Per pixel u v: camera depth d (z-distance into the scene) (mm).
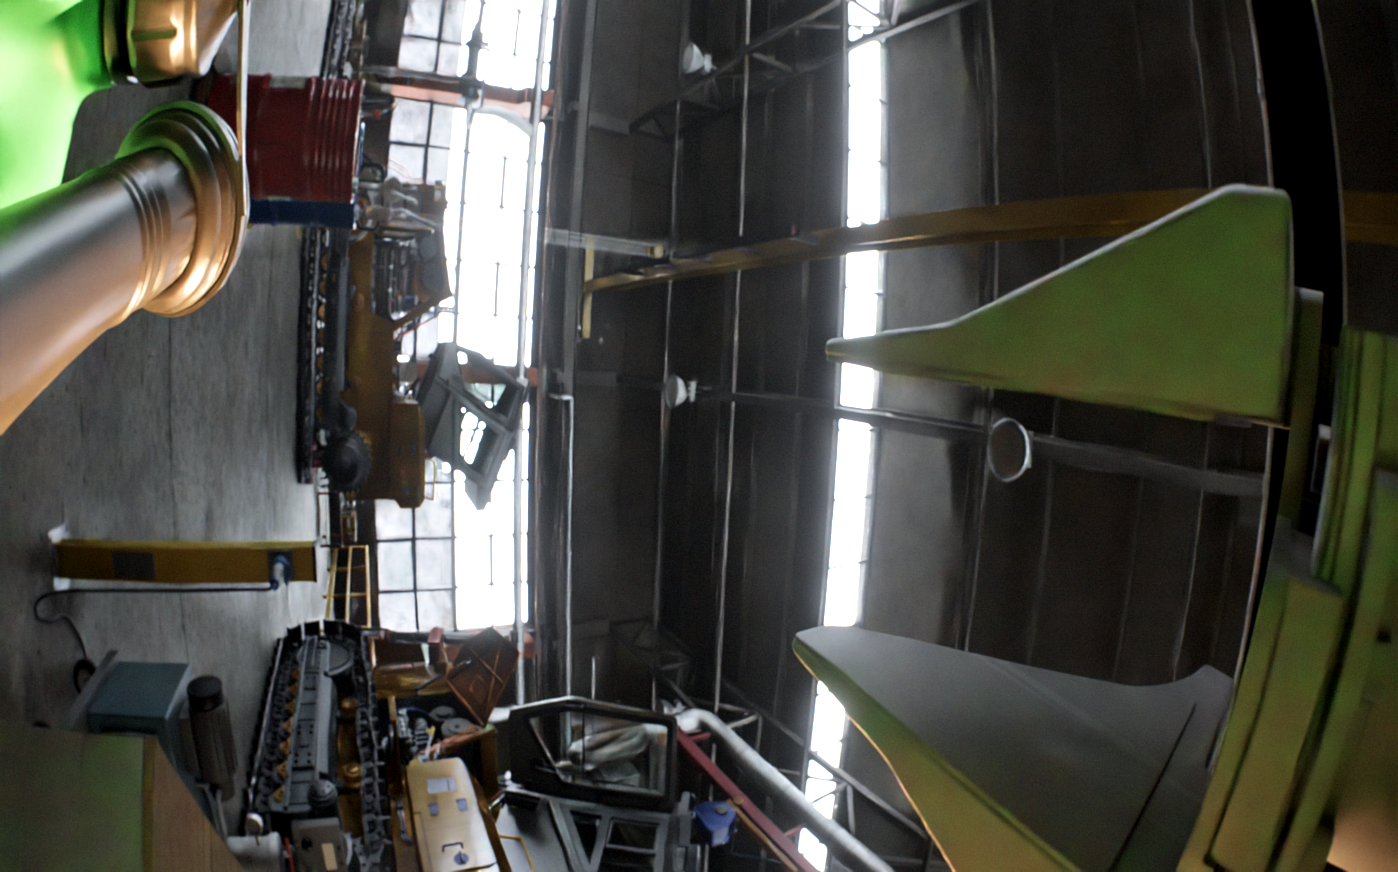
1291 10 457
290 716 4201
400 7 13287
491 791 5631
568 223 16601
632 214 17649
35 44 56
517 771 4654
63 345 55
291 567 1528
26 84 59
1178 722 88
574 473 17372
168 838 557
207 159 106
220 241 116
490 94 14265
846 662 105
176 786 634
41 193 51
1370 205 2207
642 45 17259
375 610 14462
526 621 16910
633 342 18047
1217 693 98
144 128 93
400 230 9698
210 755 1241
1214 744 82
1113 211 4496
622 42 16897
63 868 377
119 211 71
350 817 4018
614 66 16847
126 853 462
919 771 85
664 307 18512
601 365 17551
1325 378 77
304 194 2641
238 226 122
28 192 67
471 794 3763
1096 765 79
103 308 68
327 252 7603
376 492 8820
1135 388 58
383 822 3294
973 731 88
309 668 4923
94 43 73
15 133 59
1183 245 51
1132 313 58
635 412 18283
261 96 2304
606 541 18107
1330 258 466
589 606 17965
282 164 2453
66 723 843
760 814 5706
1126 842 64
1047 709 94
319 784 3393
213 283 123
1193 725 88
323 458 7969
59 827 403
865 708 96
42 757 433
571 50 16074
